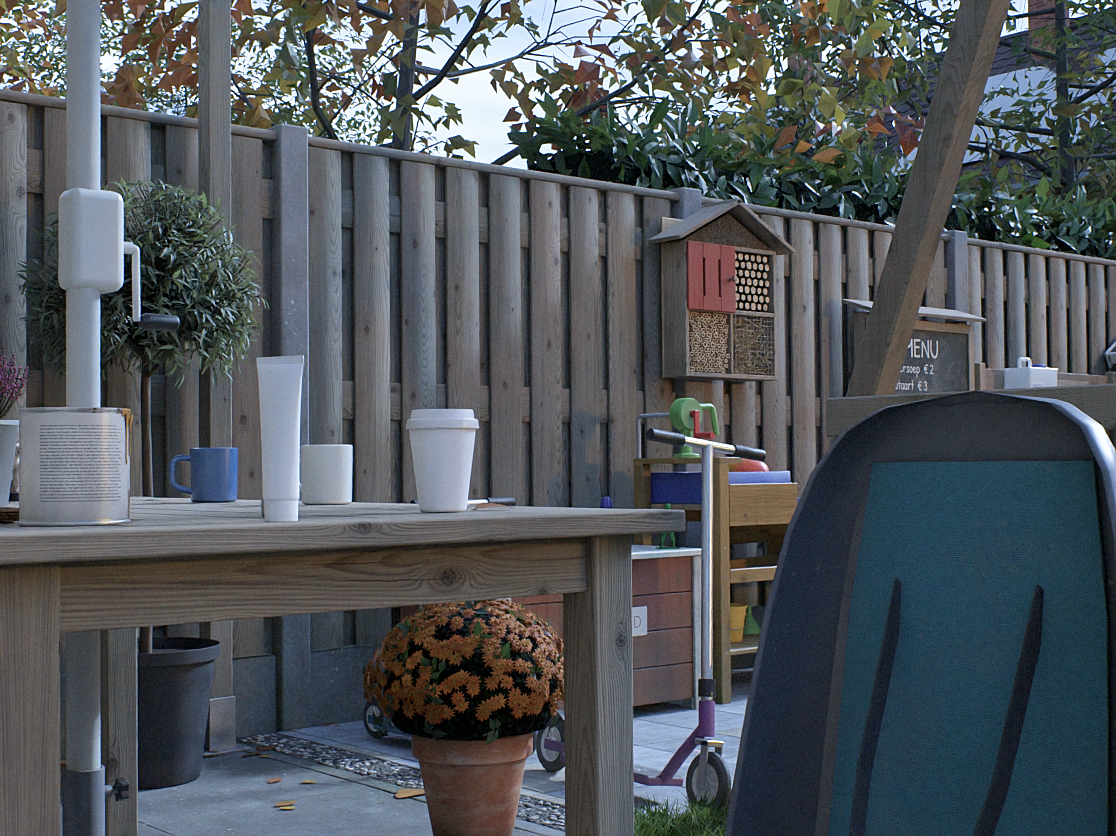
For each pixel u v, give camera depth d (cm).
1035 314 732.1
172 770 379.7
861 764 117.0
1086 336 767.3
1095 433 112.5
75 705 219.8
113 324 368.1
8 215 410.6
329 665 472.8
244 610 157.7
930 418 125.3
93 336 222.2
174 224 386.0
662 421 568.1
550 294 534.2
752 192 704.3
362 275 483.7
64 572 145.4
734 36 760.1
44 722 142.2
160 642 409.4
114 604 148.5
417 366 496.6
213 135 430.9
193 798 366.7
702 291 559.4
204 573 154.9
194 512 198.0
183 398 442.5
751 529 542.0
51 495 152.8
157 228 392.6
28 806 141.0
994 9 284.7
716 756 341.9
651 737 441.9
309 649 464.8
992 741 116.8
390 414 491.2
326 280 475.0
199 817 346.7
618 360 554.4
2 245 409.3
